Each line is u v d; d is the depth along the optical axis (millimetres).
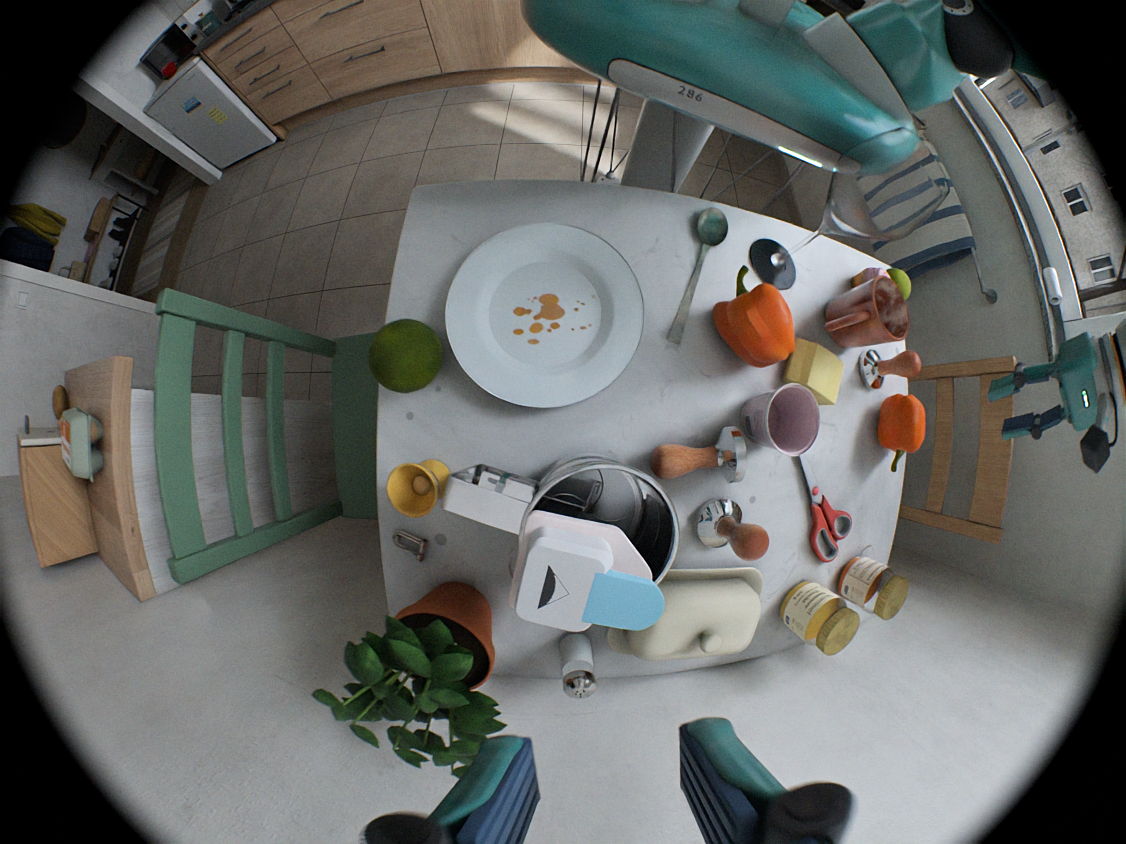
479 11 592
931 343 544
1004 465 264
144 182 758
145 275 984
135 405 234
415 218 333
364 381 617
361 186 1054
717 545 331
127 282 973
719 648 284
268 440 434
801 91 142
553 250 324
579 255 324
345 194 1051
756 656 349
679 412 343
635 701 303
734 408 344
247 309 1039
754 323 279
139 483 237
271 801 73
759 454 346
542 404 320
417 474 298
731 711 262
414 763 151
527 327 331
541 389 322
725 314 308
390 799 134
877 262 353
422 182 1063
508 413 337
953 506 451
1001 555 265
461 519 336
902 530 619
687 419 343
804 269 348
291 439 675
